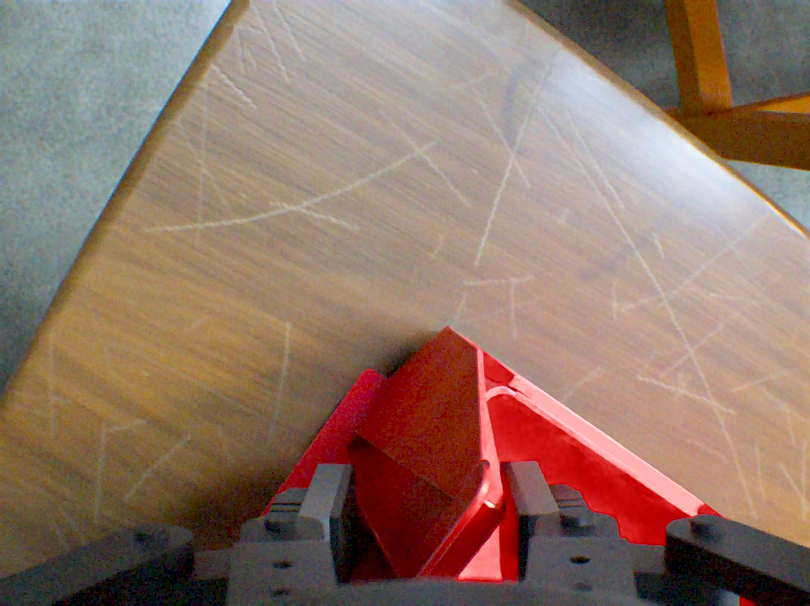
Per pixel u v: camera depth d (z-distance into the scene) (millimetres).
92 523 208
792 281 243
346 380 216
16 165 889
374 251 212
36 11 864
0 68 866
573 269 225
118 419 205
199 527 214
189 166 198
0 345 919
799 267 243
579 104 218
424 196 213
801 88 1096
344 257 211
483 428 161
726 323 240
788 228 239
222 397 210
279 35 197
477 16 207
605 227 225
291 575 107
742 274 238
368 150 207
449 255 217
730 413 246
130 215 197
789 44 1080
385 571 158
